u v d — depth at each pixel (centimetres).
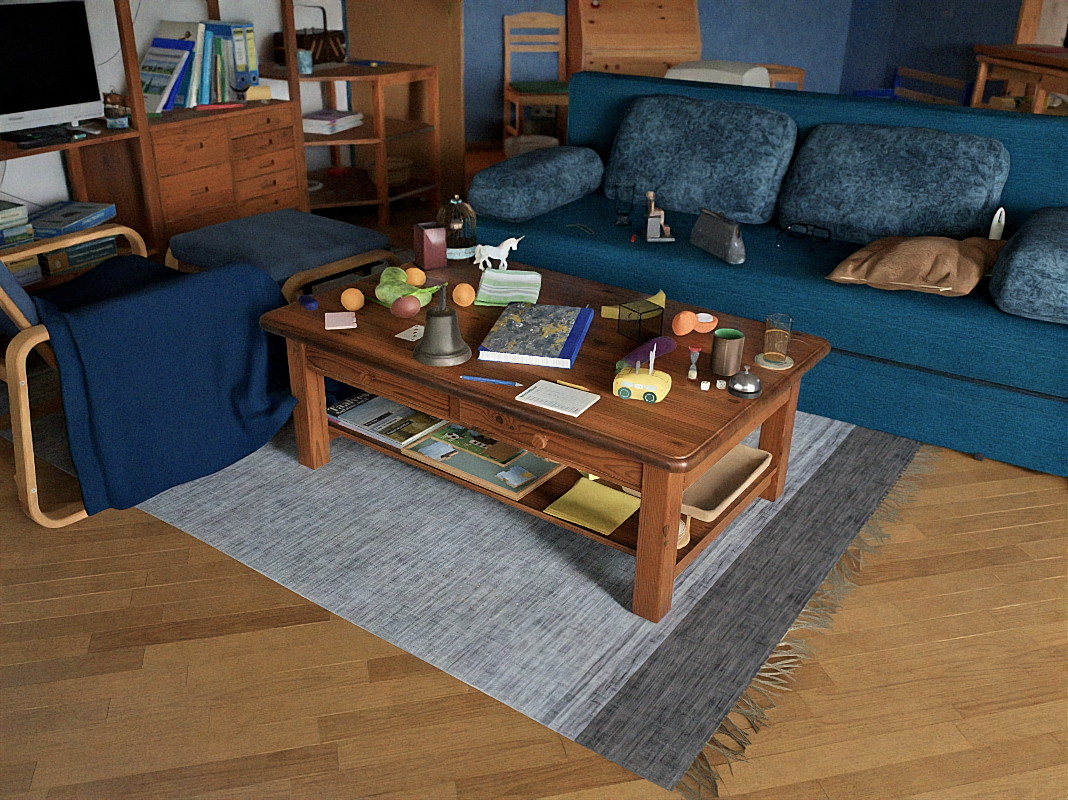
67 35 352.6
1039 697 190.4
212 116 399.9
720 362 216.9
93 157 400.1
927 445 285.0
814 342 237.0
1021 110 502.3
